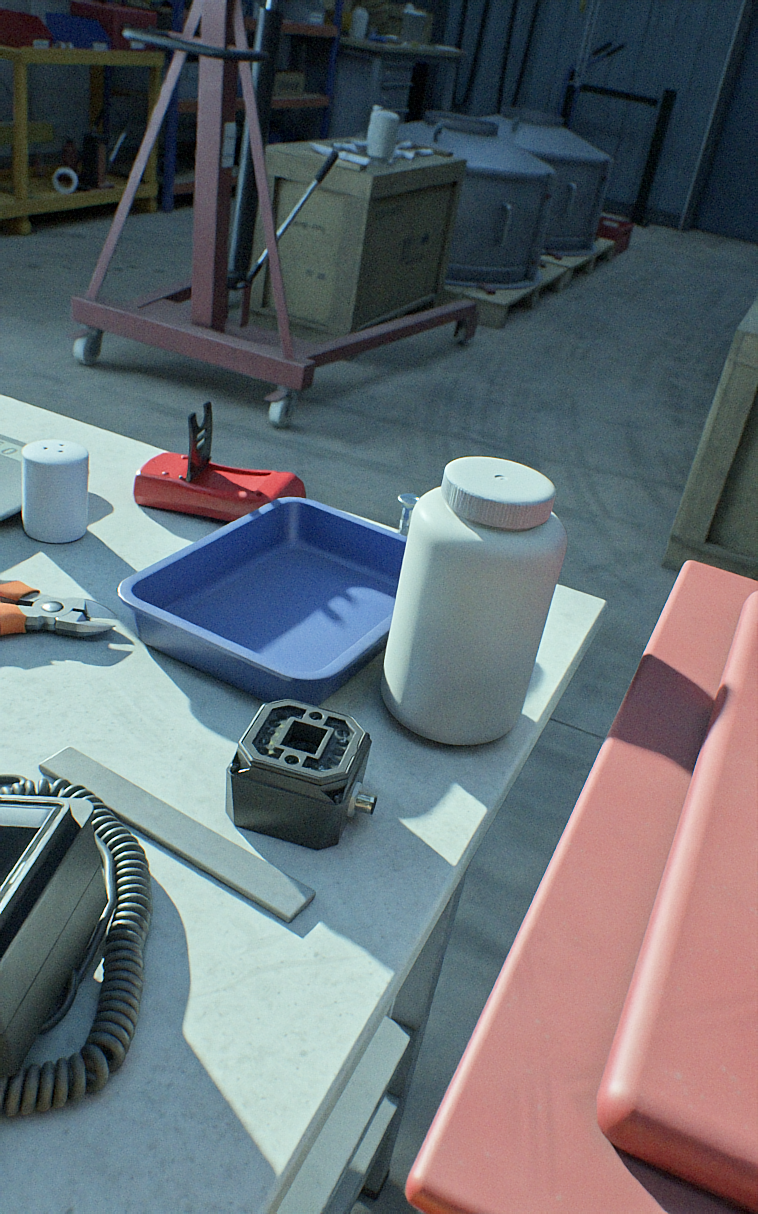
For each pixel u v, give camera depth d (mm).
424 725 684
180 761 644
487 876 1746
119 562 837
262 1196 425
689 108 7704
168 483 910
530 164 4833
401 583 675
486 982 1557
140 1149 434
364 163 3783
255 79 3201
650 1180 354
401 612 674
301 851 595
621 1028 386
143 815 592
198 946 527
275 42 3166
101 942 519
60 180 5257
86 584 801
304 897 559
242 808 596
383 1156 1211
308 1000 510
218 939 533
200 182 3147
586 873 477
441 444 3395
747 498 2709
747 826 486
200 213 3193
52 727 652
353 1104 1020
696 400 4278
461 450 3378
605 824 509
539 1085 379
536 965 426
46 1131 434
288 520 895
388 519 2853
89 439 1029
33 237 4771
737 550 2773
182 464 940
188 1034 483
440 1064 1424
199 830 589
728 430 2639
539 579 638
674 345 4991
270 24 3136
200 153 3105
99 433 1045
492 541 623
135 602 715
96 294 3383
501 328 4743
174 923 537
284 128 6855
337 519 884
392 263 4105
